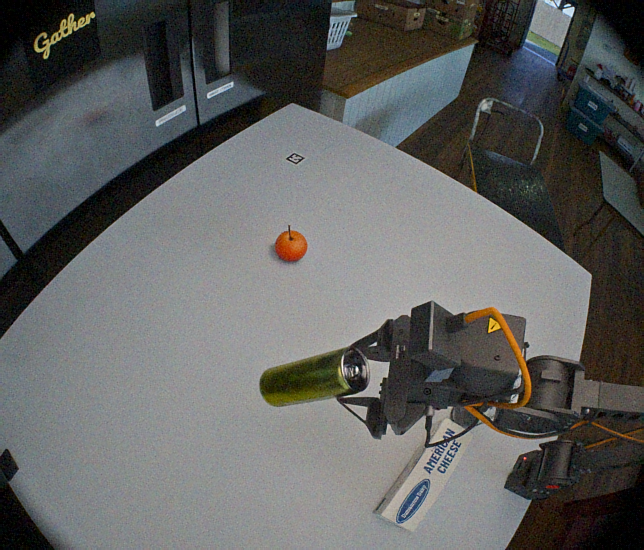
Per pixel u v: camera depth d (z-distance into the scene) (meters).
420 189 1.017
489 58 4.665
